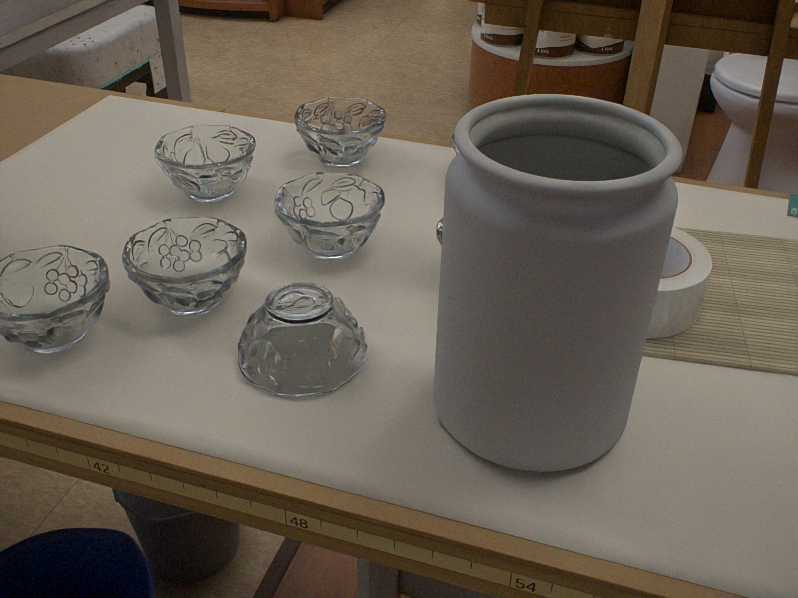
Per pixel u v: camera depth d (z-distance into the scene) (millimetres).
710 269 675
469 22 4170
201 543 1417
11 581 1239
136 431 587
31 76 2703
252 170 918
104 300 714
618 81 2887
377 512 532
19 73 2711
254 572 1506
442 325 550
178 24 2239
